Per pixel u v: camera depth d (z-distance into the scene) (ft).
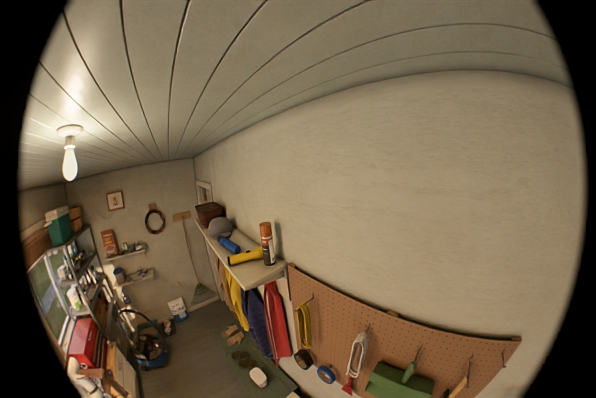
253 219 3.218
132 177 5.321
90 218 3.450
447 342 0.849
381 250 1.440
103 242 3.784
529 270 0.354
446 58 0.658
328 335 2.029
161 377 3.020
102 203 4.051
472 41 0.401
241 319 4.427
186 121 1.795
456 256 0.925
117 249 4.429
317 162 1.868
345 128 1.553
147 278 5.225
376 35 0.650
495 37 0.260
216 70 0.889
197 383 3.558
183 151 4.716
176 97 1.077
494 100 0.568
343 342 1.829
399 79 1.098
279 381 3.497
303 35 0.701
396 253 1.331
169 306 6.217
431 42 0.574
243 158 3.183
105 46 0.232
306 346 2.012
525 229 0.441
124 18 0.202
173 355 4.375
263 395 2.981
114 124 0.976
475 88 0.667
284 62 0.952
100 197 3.960
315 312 2.159
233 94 1.350
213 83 1.053
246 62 0.883
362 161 1.480
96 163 2.121
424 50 0.667
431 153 1.030
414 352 1.100
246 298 3.596
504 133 0.556
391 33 0.608
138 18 0.253
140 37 0.347
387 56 0.832
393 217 1.328
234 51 0.742
